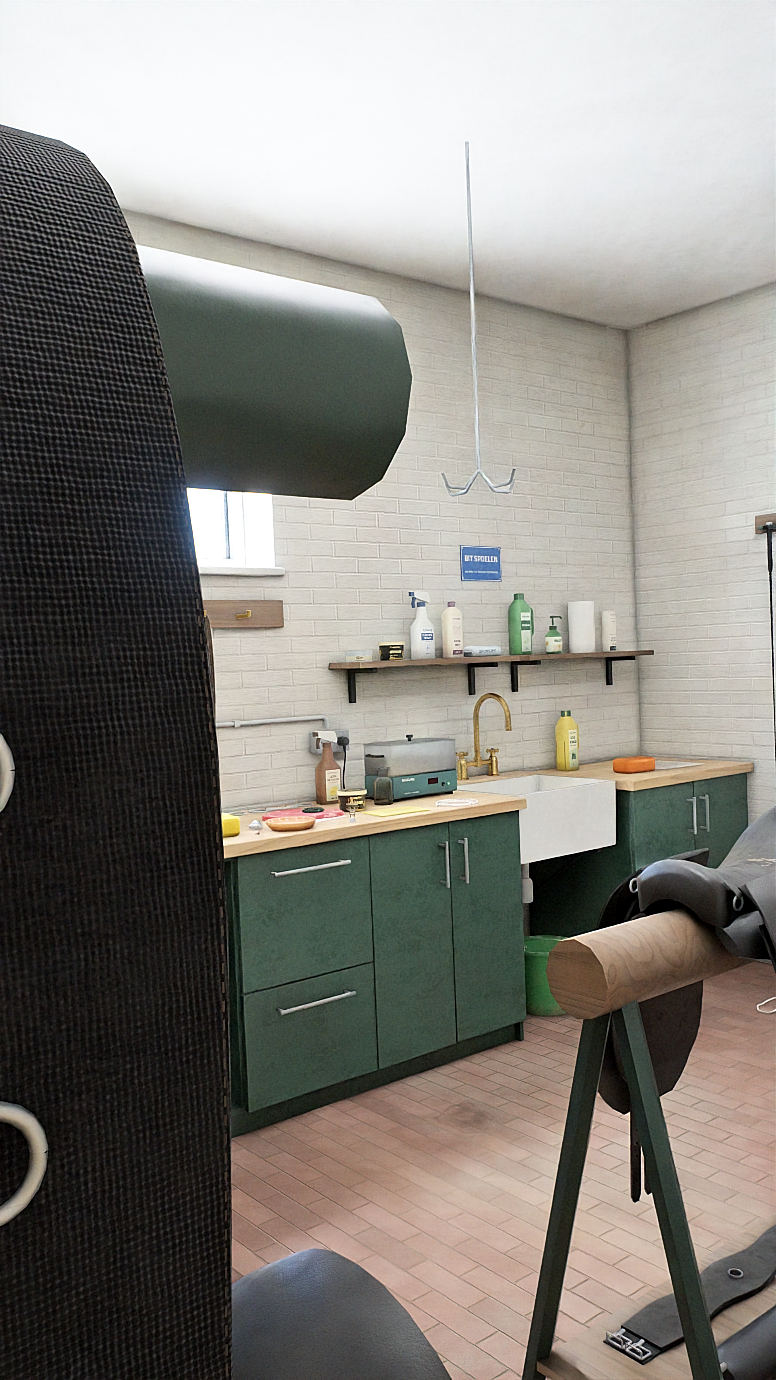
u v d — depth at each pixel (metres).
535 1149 3.175
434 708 4.588
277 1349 0.579
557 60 2.896
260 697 4.056
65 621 0.315
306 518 4.184
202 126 3.172
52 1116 0.294
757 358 4.826
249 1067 3.314
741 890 1.718
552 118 3.209
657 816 4.538
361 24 2.696
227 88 2.969
